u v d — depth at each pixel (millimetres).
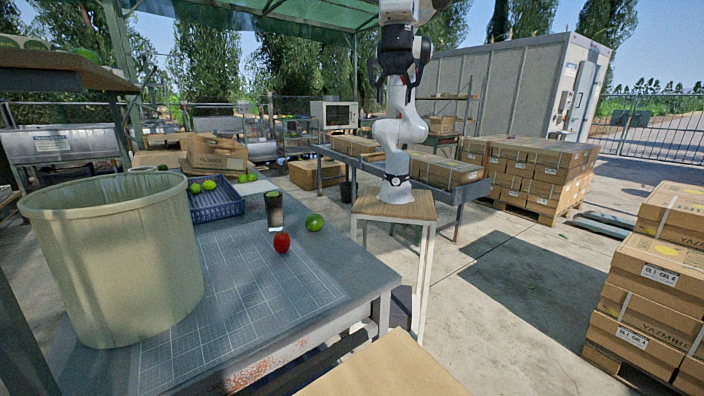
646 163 6227
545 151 2825
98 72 390
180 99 4834
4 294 333
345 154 3185
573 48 4293
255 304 657
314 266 811
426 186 2121
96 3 4171
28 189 3789
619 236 2644
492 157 3298
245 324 599
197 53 6997
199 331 579
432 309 1744
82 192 601
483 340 1525
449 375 519
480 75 5314
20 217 2930
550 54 4336
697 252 1225
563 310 1757
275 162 5653
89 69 335
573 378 1323
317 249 907
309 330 614
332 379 507
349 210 3278
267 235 988
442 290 1921
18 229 2671
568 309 1766
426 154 2503
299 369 684
